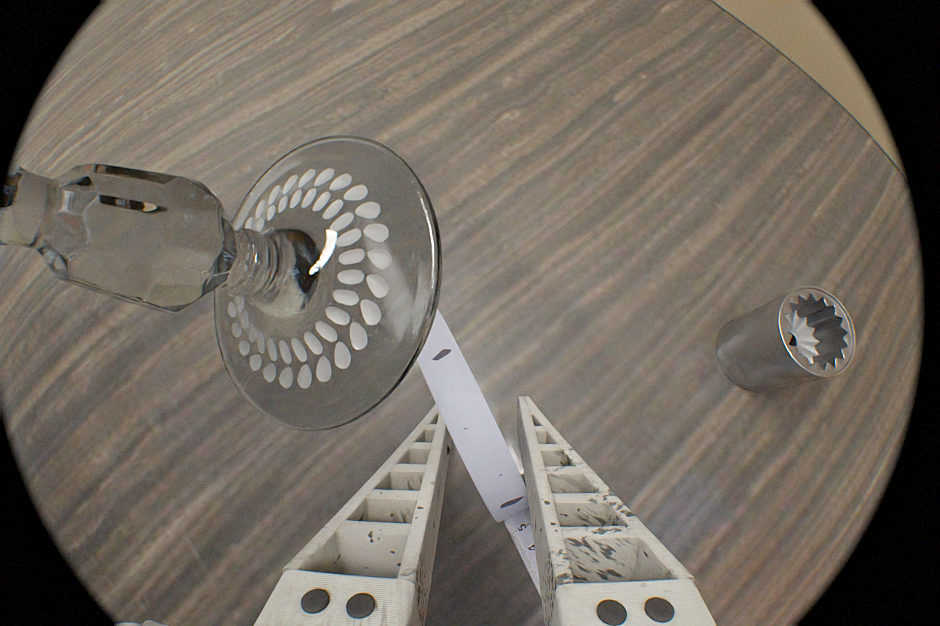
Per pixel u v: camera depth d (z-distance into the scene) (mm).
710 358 198
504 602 167
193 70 272
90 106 268
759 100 251
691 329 203
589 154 238
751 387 187
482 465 113
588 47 266
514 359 201
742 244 217
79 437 192
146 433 193
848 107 246
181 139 251
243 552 175
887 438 180
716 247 217
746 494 177
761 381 176
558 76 258
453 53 266
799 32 243
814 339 171
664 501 178
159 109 261
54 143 259
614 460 185
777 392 192
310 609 56
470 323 207
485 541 176
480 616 166
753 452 183
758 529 172
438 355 121
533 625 164
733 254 216
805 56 252
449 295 212
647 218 223
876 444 180
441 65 263
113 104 266
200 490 184
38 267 225
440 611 167
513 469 115
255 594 169
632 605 56
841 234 218
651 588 58
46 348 208
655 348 201
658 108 248
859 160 236
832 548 165
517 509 127
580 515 82
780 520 172
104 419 195
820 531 169
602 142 240
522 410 128
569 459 99
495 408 194
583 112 248
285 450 190
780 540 169
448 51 267
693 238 219
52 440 191
